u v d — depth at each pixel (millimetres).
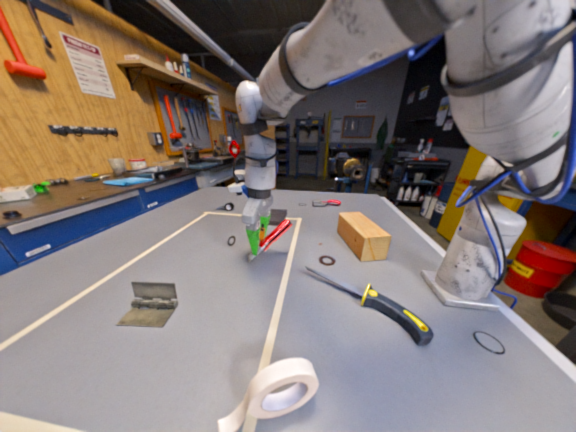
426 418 260
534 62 165
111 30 1267
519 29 161
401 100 4927
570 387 295
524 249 1467
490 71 184
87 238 708
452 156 2922
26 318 397
